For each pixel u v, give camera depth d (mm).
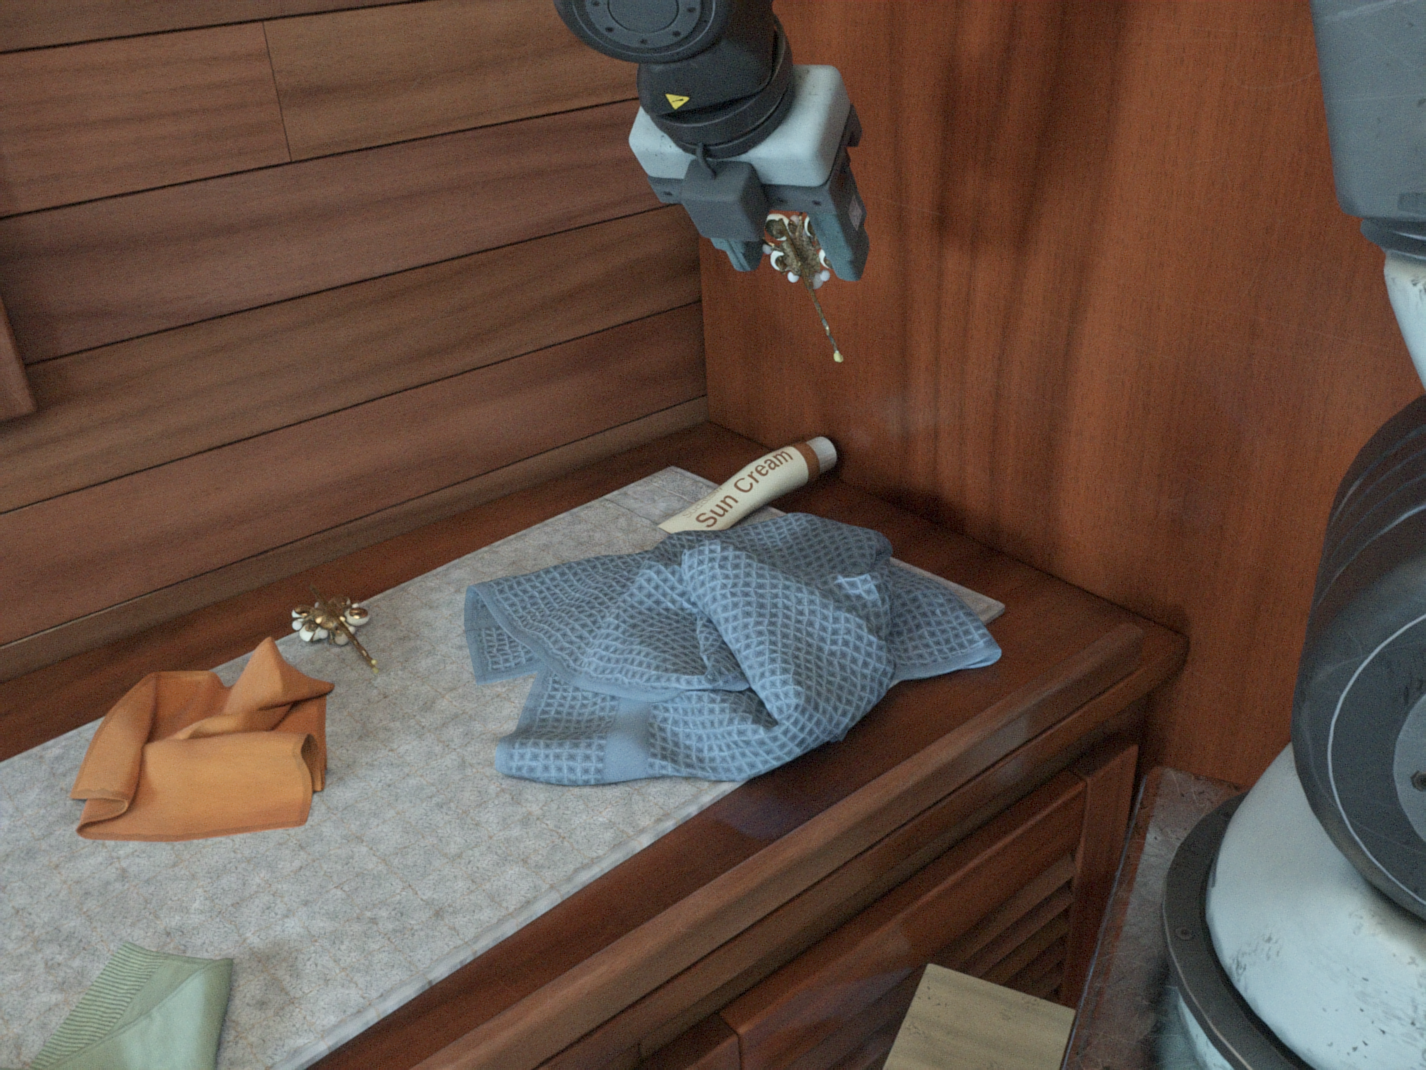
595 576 848
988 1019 664
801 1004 641
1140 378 744
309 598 878
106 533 817
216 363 824
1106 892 844
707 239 1032
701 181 562
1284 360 667
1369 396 637
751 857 585
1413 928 293
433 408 941
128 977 569
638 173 983
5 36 684
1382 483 307
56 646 822
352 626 814
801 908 605
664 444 1078
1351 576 281
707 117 532
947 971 695
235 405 842
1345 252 621
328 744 721
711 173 556
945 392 876
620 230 992
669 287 1044
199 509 852
